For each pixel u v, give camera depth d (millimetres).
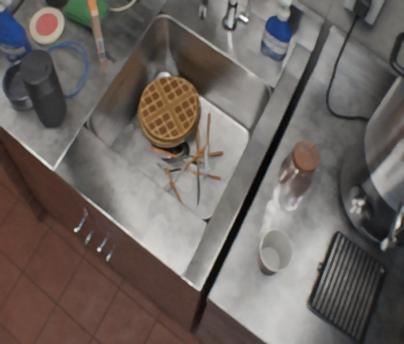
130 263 1392
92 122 1096
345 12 1046
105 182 1011
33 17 1151
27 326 1732
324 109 1120
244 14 1137
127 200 999
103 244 1341
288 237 910
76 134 1050
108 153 1037
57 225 1891
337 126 1105
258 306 935
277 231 917
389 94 807
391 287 966
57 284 1802
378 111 853
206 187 1250
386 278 973
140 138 1290
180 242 974
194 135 1305
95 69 1115
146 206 998
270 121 1096
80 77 1104
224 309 929
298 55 1174
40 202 1727
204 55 1213
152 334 1760
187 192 1241
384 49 1045
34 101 955
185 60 1280
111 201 996
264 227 998
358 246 979
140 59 1210
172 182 1230
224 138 1308
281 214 1012
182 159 1240
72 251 1856
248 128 1315
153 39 1234
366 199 905
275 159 1060
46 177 1283
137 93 1286
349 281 948
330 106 1124
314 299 930
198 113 1288
